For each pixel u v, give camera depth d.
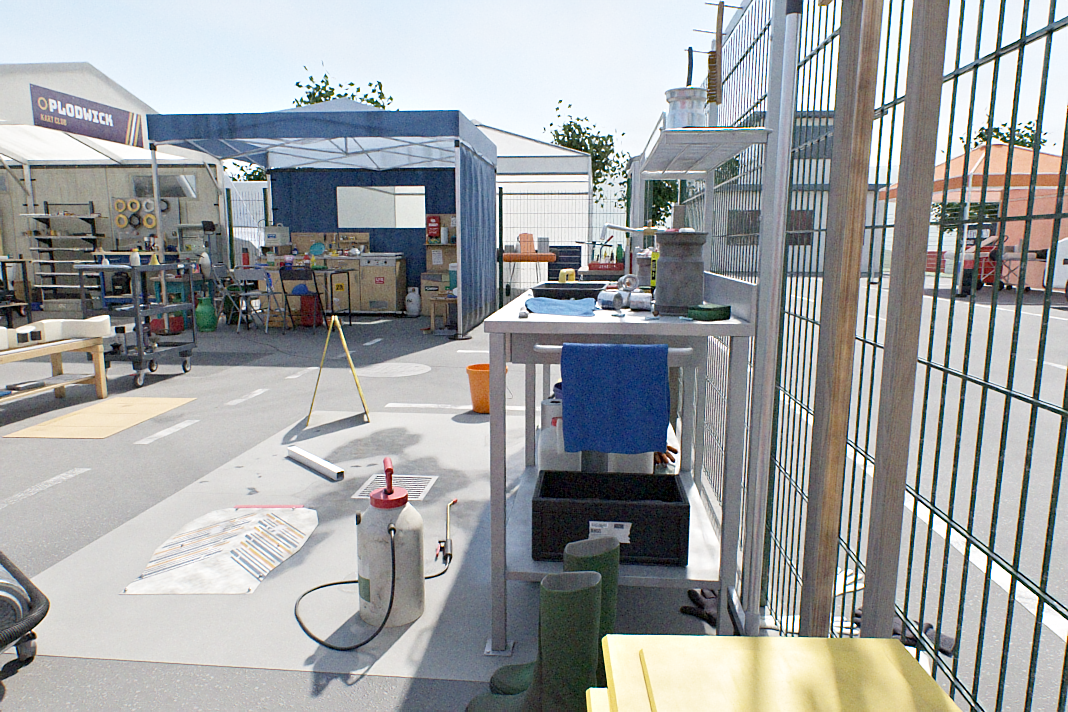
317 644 1.820
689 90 2.107
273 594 2.078
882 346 1.159
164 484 3.026
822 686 0.729
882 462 0.999
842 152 1.192
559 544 1.800
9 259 8.130
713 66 1.905
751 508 1.730
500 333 1.654
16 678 1.678
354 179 10.275
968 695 0.886
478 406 4.295
